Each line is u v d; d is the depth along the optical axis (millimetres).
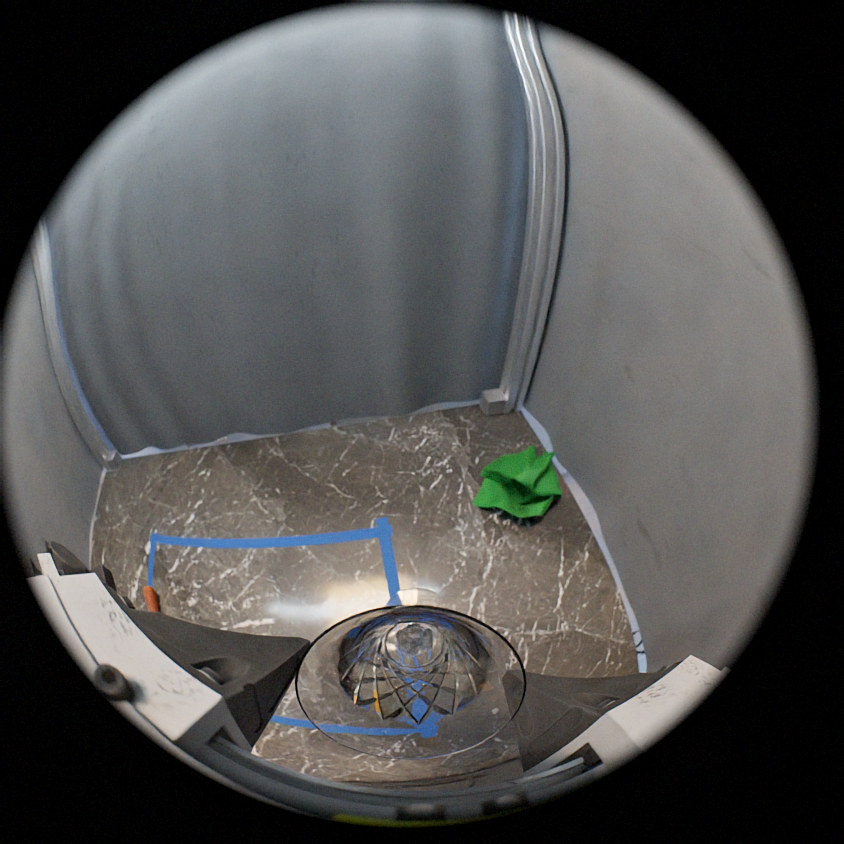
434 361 509
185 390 421
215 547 352
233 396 465
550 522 383
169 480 436
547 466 379
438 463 476
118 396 386
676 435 218
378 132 234
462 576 336
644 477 274
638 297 239
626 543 293
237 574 325
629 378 291
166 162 145
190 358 398
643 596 231
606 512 354
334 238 336
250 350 405
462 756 115
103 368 330
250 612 285
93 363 304
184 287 318
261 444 511
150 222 212
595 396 354
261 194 261
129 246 211
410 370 497
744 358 93
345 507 418
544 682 51
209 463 474
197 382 429
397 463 478
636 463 294
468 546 368
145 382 386
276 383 456
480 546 367
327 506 419
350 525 396
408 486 445
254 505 414
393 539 380
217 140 166
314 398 503
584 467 406
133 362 350
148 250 242
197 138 143
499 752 108
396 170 277
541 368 487
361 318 425
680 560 180
